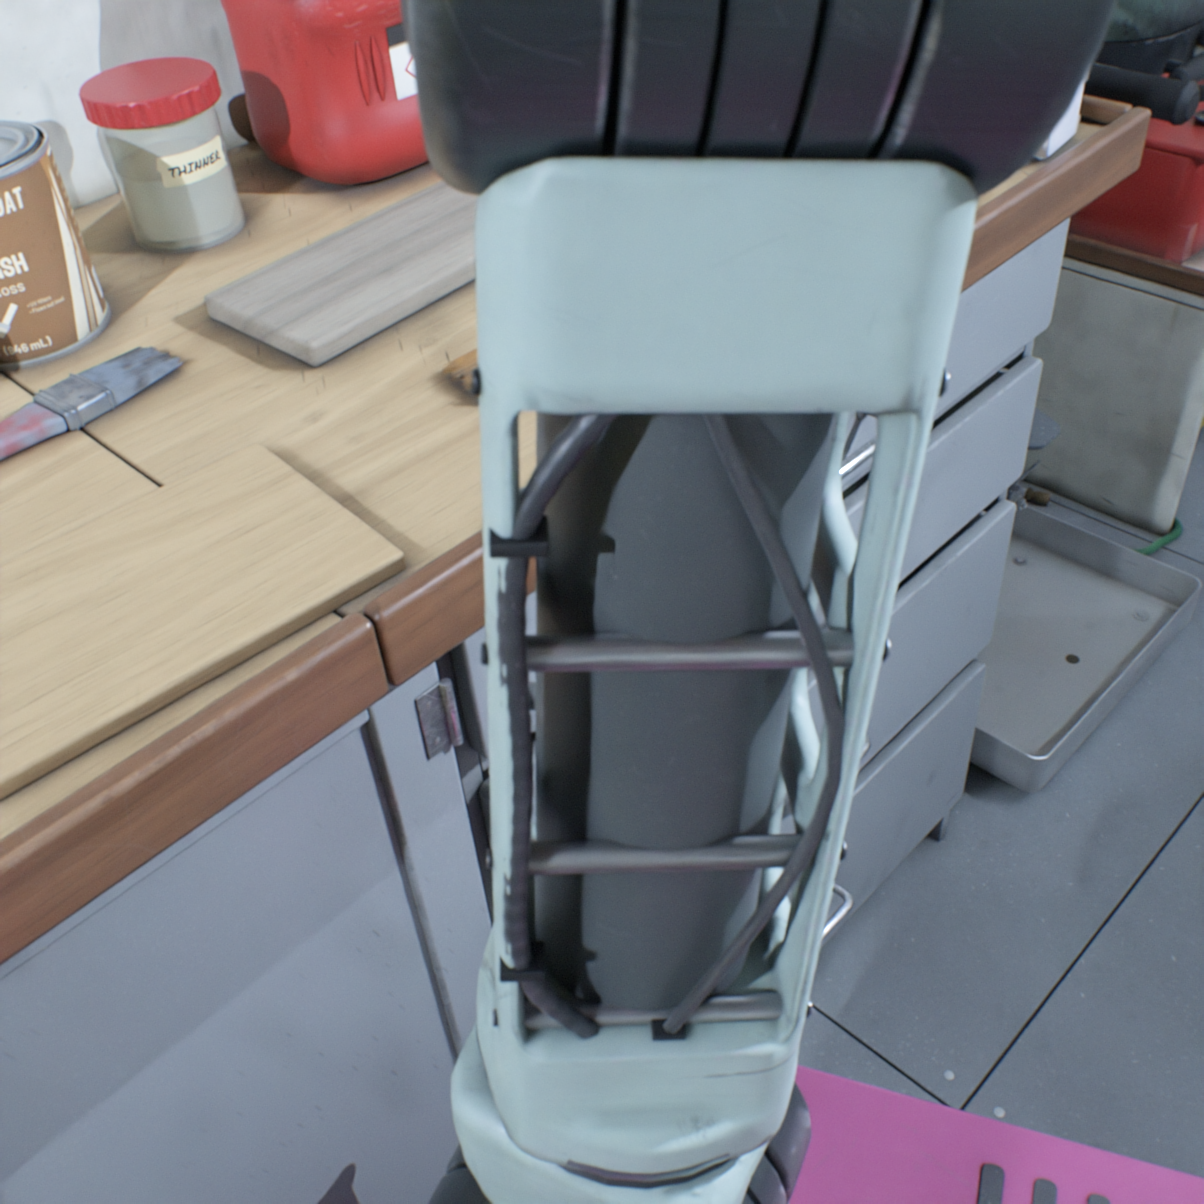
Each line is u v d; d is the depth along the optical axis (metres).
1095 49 0.186
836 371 0.222
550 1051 0.342
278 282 0.859
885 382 0.224
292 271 0.870
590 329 0.214
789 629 0.286
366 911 0.769
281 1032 0.759
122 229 0.988
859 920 1.552
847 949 1.522
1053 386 2.055
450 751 0.752
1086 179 0.952
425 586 0.609
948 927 1.535
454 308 0.851
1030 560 1.980
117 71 0.923
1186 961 1.479
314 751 0.665
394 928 0.799
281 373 0.802
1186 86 1.104
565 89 0.186
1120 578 1.918
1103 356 1.963
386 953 0.804
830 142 0.198
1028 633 1.857
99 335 0.858
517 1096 0.356
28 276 0.800
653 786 0.297
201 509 0.675
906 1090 1.384
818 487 0.267
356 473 0.712
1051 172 0.912
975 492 1.172
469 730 0.775
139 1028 0.667
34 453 0.751
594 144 0.198
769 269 0.209
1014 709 1.745
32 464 0.742
